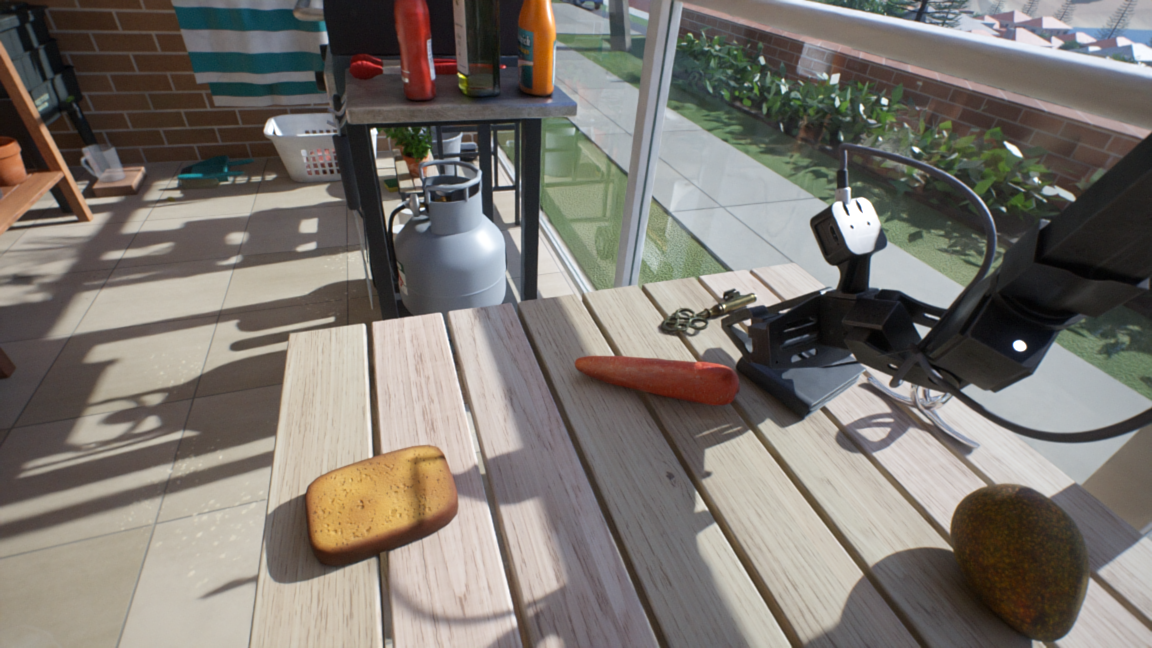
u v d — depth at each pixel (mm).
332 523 368
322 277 1966
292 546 372
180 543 1122
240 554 1111
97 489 1211
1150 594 384
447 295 1417
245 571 1083
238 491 1230
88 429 1344
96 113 2514
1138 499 453
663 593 362
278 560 364
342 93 1022
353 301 1857
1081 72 439
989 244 344
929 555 398
